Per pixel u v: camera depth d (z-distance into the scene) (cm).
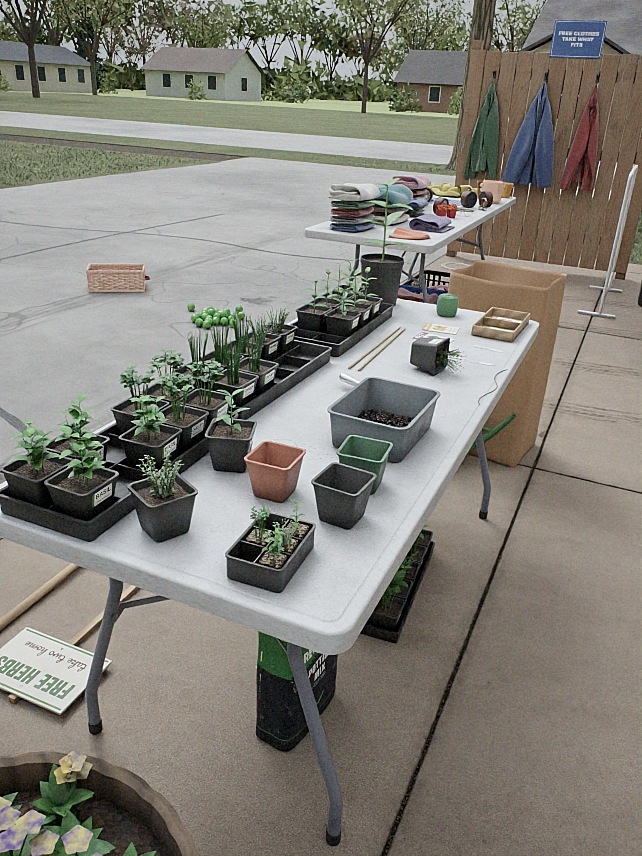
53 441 134.1
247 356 182.4
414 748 173.8
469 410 178.3
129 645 200.9
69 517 119.1
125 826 113.5
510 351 221.6
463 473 302.1
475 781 166.3
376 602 114.6
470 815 158.3
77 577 227.1
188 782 162.5
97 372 386.2
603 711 187.3
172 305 508.8
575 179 629.9
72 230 739.9
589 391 395.2
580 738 179.0
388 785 164.2
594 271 679.2
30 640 197.1
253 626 108.4
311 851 149.1
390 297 257.7
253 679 191.6
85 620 209.3
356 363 205.2
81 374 382.5
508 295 281.2
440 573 238.1
